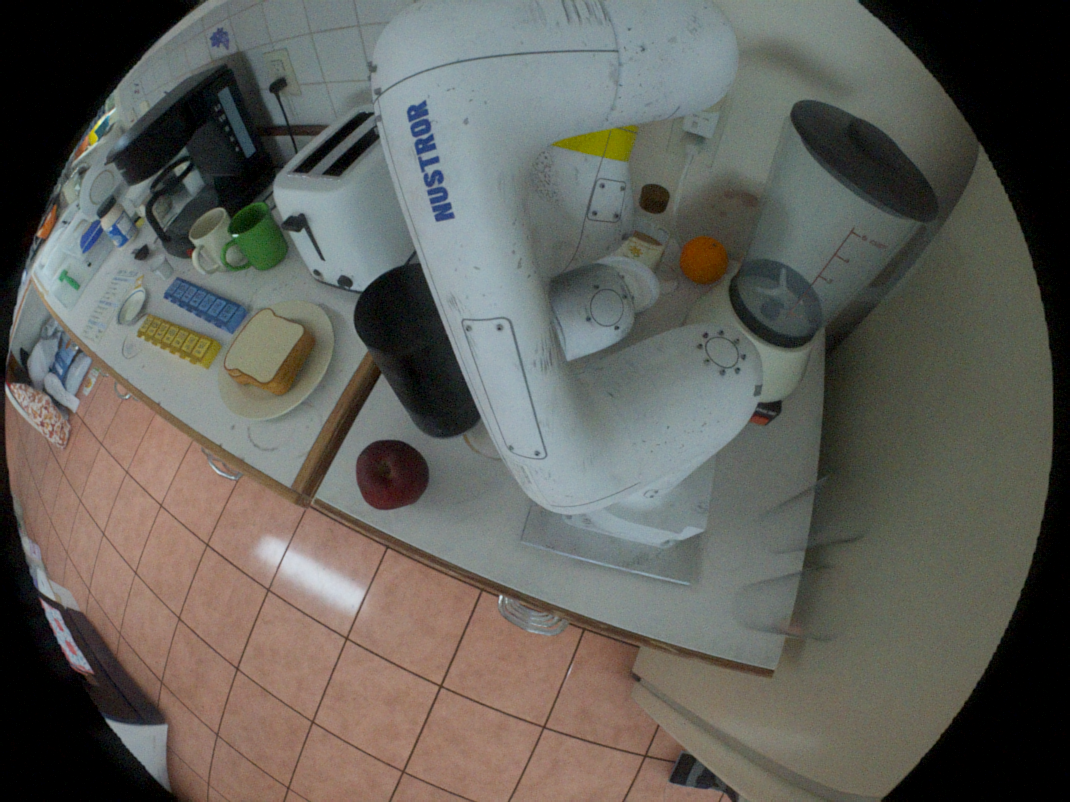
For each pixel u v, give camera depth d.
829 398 0.629
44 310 1.391
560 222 0.270
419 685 1.157
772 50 0.338
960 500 0.267
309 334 0.550
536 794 1.005
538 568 0.462
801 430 0.525
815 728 0.330
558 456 0.197
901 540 0.345
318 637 1.207
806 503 0.484
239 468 0.502
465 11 0.105
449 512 0.488
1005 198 0.165
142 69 0.478
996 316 0.244
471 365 0.184
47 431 1.259
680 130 0.496
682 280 0.629
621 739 1.081
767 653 0.411
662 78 0.139
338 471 0.508
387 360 0.356
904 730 0.191
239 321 0.597
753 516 0.480
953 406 0.313
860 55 0.267
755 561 0.457
